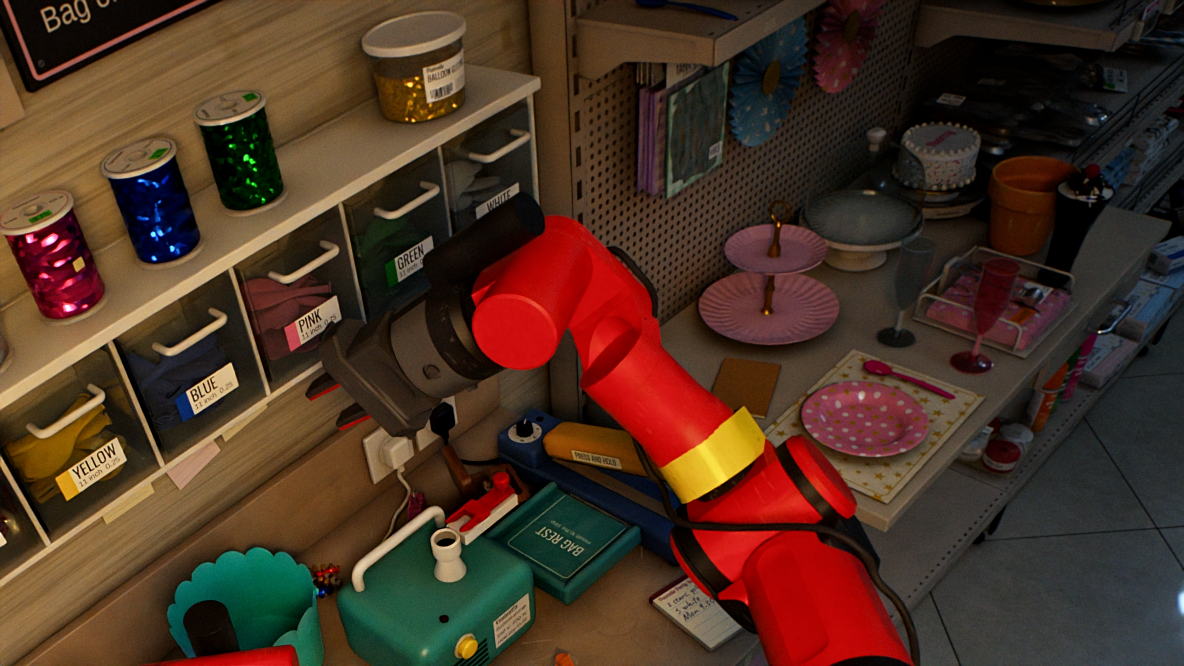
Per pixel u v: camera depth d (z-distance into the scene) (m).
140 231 0.912
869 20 1.485
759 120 1.422
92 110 0.920
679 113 1.259
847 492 0.721
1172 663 1.974
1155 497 2.256
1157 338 2.509
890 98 1.768
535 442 1.368
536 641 1.243
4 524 0.937
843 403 1.428
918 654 0.645
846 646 0.620
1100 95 1.874
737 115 1.372
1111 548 2.191
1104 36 1.477
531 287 0.667
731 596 0.748
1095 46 1.498
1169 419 2.402
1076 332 1.508
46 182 0.930
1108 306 1.574
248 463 1.304
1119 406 2.468
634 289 0.725
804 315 1.568
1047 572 2.189
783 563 0.701
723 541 0.745
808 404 1.421
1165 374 2.508
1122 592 2.110
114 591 1.260
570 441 1.305
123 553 1.246
